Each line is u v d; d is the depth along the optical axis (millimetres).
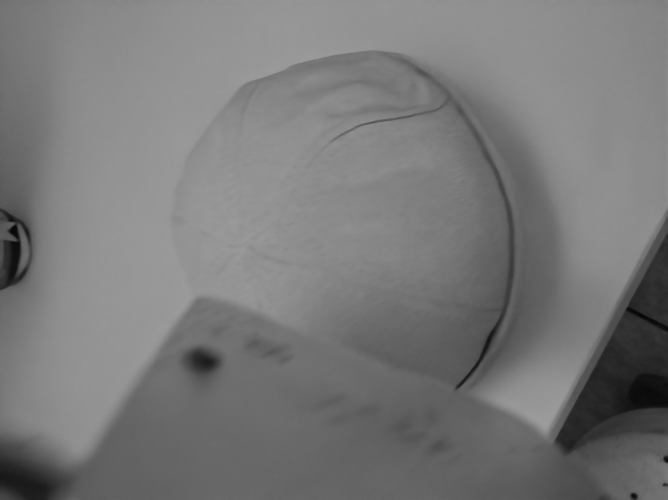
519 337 296
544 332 289
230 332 99
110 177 515
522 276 256
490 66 312
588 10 284
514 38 305
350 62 279
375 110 244
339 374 101
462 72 321
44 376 566
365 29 361
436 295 228
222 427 63
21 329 596
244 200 251
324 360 106
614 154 274
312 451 67
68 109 562
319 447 69
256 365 88
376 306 229
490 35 313
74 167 551
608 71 277
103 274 515
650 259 282
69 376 540
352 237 226
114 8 523
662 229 269
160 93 479
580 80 284
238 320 108
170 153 467
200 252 269
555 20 293
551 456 106
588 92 282
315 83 265
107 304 509
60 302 555
